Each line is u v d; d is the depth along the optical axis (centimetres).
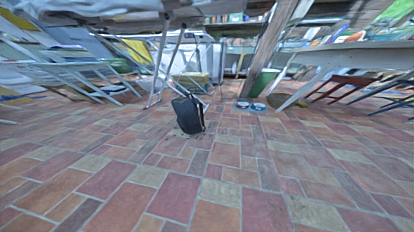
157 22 52.7
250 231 33.7
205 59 139.3
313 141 68.9
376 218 36.4
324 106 116.4
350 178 48.2
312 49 64.0
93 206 39.1
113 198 41.3
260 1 151.6
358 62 51.1
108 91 110.6
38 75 86.4
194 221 35.7
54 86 94.1
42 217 36.5
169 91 163.4
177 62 186.0
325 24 163.0
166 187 44.8
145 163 54.7
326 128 81.3
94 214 37.3
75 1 33.7
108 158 57.5
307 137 72.3
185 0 32.4
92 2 33.6
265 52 71.5
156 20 51.5
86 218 36.3
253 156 58.6
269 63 234.4
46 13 42.5
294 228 34.2
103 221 35.6
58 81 98.7
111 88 107.7
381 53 46.4
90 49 204.7
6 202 40.1
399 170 51.6
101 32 225.4
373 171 51.2
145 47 120.0
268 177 48.6
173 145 65.7
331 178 48.2
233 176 48.9
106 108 110.9
